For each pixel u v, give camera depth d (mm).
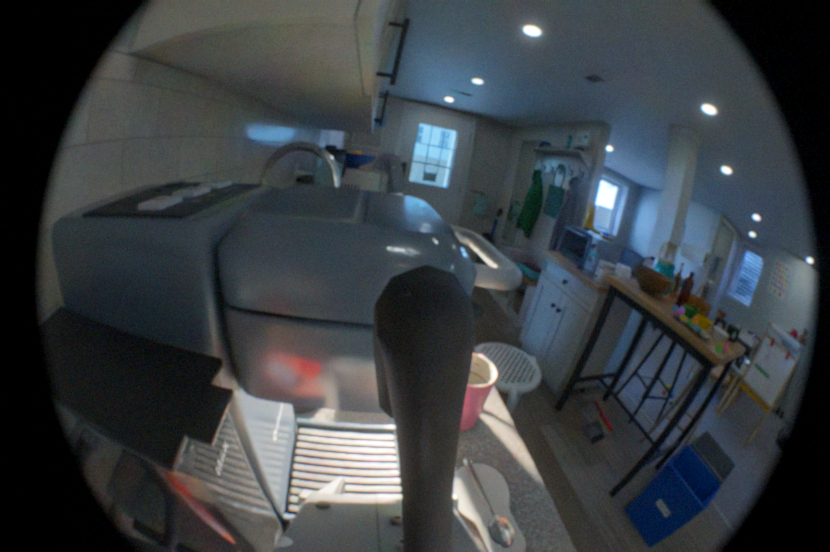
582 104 1867
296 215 111
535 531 252
